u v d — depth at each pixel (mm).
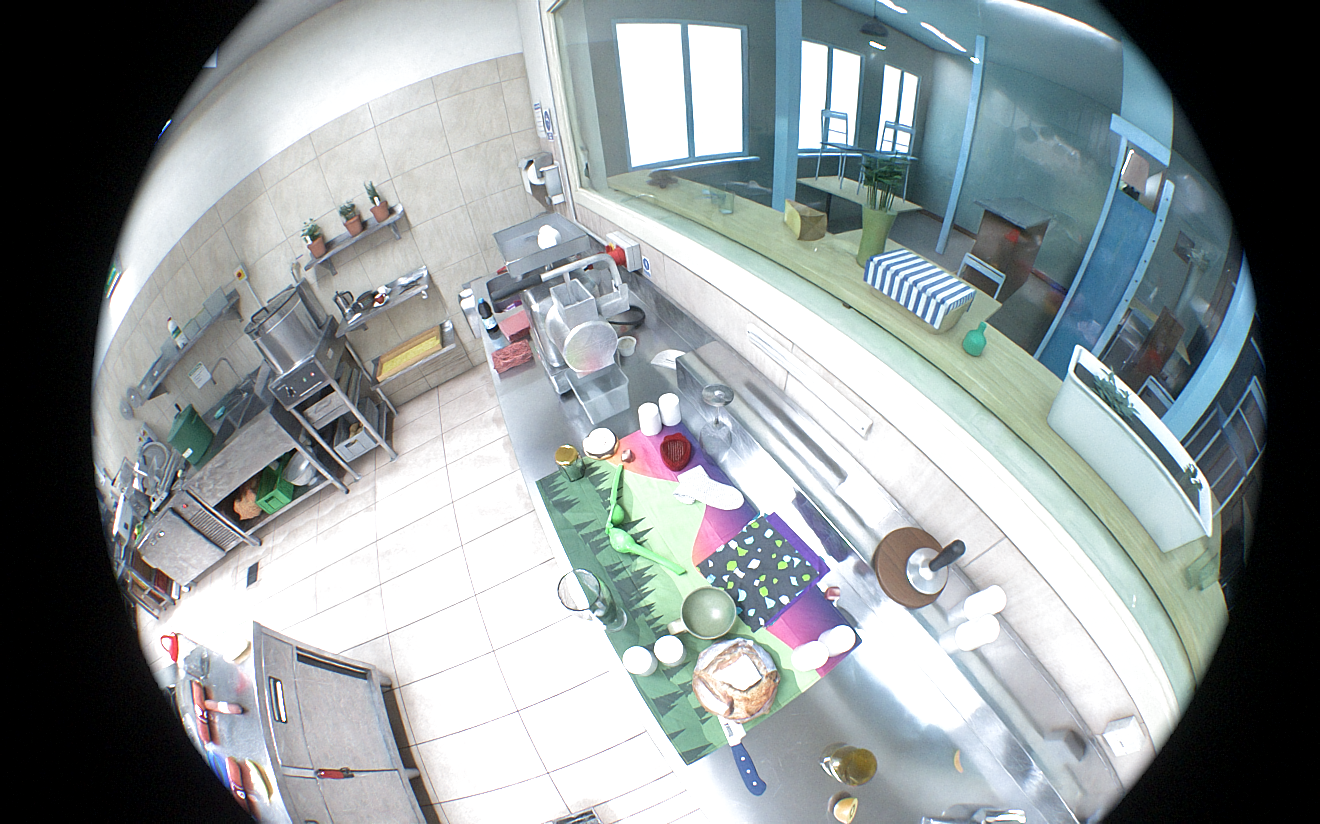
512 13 1209
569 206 1929
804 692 575
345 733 675
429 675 1232
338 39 719
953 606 541
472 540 1747
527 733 1105
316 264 1402
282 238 1254
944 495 589
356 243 1628
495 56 1369
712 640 669
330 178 1270
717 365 1037
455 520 1825
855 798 384
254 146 776
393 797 617
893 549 630
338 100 999
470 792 869
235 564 1420
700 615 696
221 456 1120
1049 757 253
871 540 665
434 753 968
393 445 2225
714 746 517
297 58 615
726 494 896
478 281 1854
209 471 1084
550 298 944
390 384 2357
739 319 993
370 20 761
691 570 777
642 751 1075
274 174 988
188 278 812
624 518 873
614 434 1029
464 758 981
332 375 1569
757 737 523
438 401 2499
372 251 1731
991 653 455
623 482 942
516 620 1463
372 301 1846
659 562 774
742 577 754
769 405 927
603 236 1648
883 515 698
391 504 1891
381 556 1647
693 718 560
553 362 1069
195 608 1000
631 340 1279
